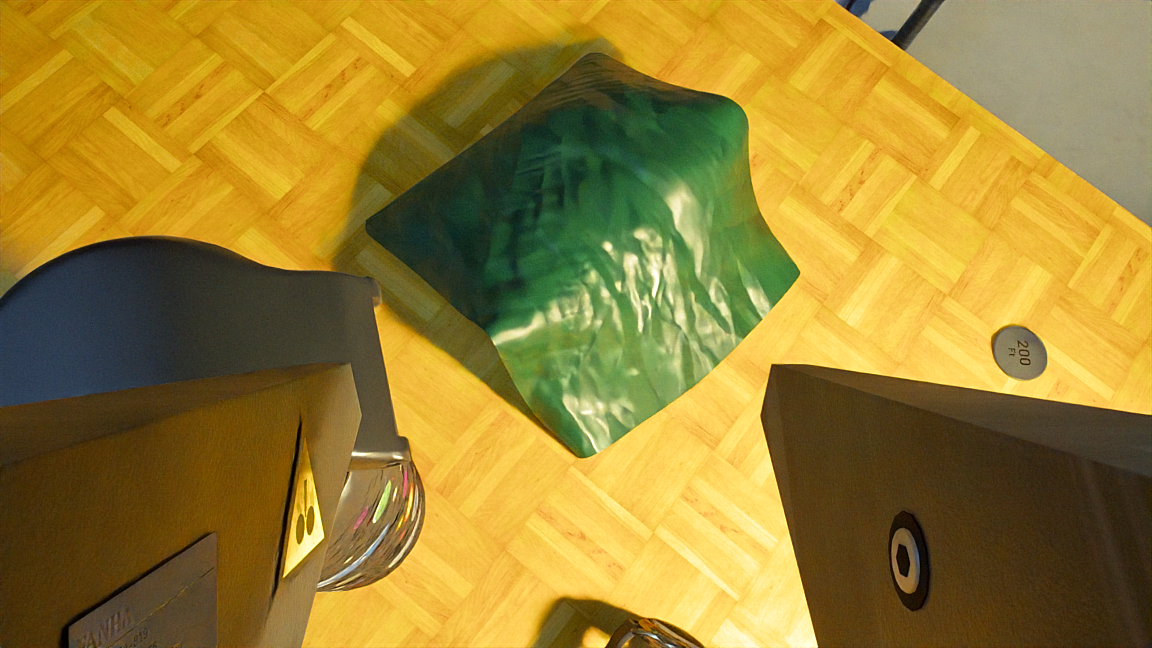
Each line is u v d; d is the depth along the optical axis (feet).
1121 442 0.180
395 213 1.298
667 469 1.279
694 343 1.298
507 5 1.495
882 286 1.408
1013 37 1.859
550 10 1.501
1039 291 1.436
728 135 1.260
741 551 1.254
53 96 1.354
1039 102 1.947
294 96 1.398
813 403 0.335
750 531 1.264
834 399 0.309
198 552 0.230
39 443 0.173
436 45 1.455
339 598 1.177
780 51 1.526
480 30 1.474
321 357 0.503
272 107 1.388
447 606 1.188
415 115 1.411
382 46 1.444
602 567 1.226
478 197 1.233
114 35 1.397
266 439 0.286
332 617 1.168
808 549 0.341
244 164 1.353
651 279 1.227
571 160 1.239
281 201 1.341
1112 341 1.422
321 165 1.367
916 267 1.425
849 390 0.293
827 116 1.496
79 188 1.313
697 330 1.296
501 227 1.193
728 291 1.321
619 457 1.276
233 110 1.379
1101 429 0.198
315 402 0.343
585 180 1.218
